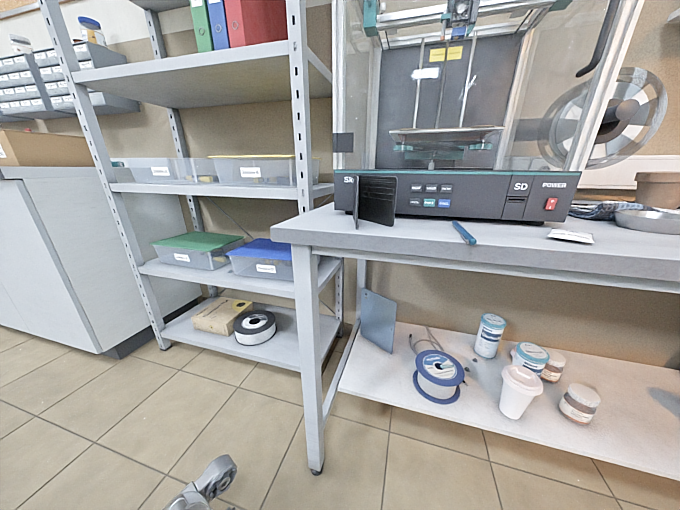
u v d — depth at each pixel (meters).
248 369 1.121
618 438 0.672
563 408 0.732
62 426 0.870
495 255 0.341
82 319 1.001
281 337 1.157
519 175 0.416
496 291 1.038
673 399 0.788
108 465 0.757
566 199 0.409
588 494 0.697
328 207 0.651
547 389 0.821
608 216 0.487
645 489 0.709
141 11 1.045
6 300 1.137
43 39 1.237
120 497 0.684
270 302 1.438
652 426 0.704
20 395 0.986
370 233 0.392
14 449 0.798
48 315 1.068
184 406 0.946
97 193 1.001
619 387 0.830
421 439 0.836
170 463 0.763
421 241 0.363
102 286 1.053
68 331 1.068
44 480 0.720
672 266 0.289
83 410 0.927
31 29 1.236
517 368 0.717
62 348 1.243
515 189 0.425
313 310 0.513
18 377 1.070
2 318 1.227
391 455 0.789
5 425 0.872
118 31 1.107
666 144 0.736
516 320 1.058
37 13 1.193
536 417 0.728
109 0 1.068
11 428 0.862
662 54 0.676
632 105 0.464
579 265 0.316
